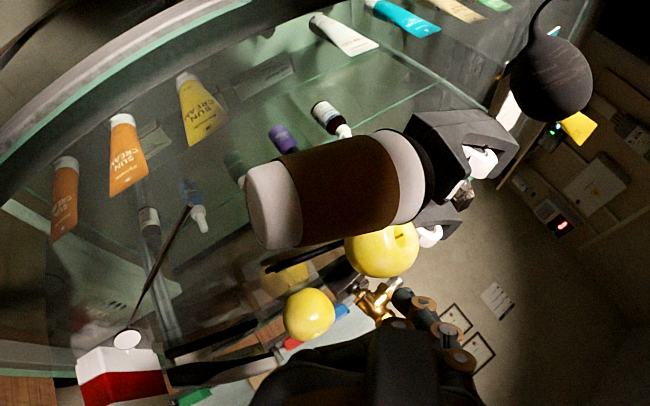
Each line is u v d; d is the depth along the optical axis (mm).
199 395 1389
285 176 125
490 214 2106
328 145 146
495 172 269
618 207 1246
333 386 60
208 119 255
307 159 133
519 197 2138
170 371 262
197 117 257
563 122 371
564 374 1349
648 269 1141
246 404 1593
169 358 273
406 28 308
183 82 281
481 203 2170
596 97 1094
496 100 283
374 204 138
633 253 1232
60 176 239
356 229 143
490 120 250
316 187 125
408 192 147
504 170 1934
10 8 416
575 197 1491
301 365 70
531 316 1629
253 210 141
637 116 926
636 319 1306
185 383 260
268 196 119
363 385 56
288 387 63
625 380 1033
